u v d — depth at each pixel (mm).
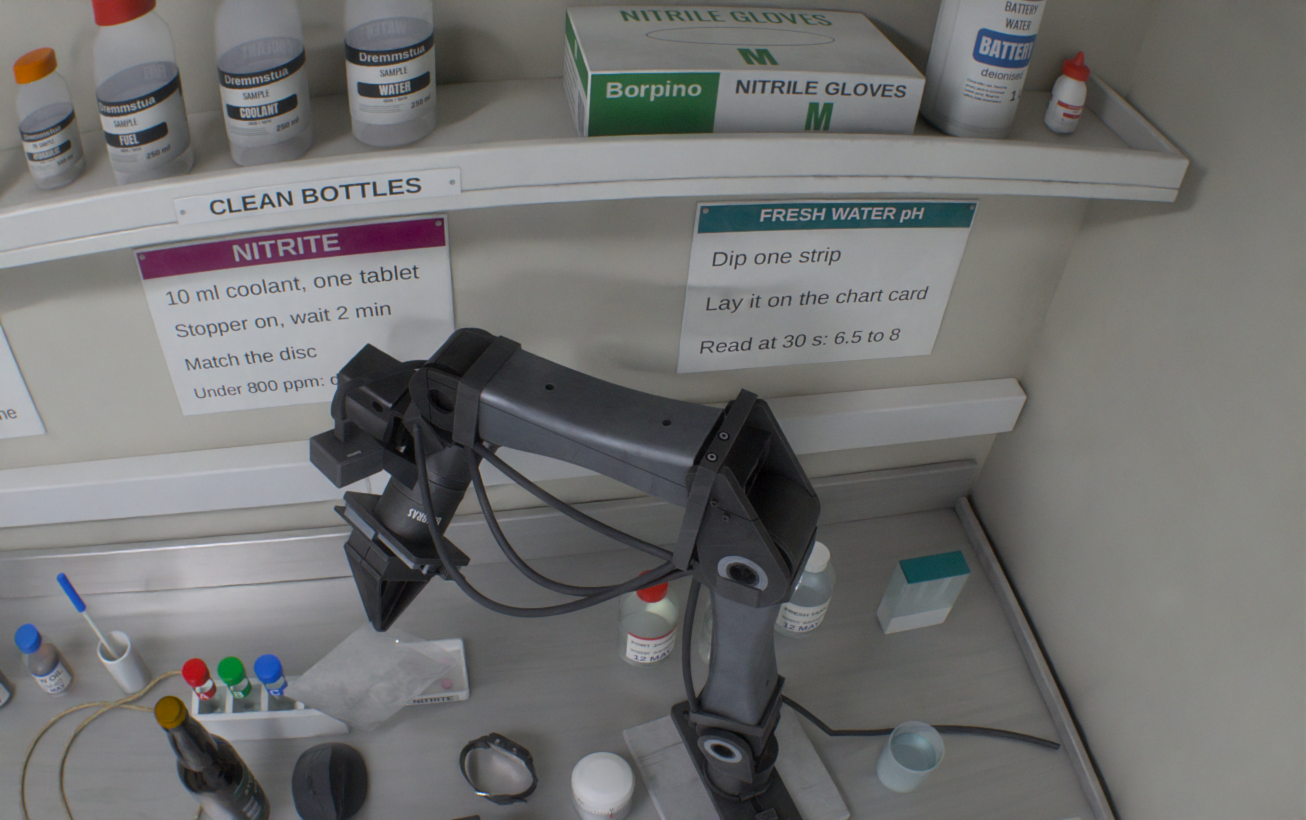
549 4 681
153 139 549
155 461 899
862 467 1169
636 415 662
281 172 552
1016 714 1029
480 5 669
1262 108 658
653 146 602
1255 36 645
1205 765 790
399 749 942
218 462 908
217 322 811
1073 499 1023
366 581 775
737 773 861
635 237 859
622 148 598
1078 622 1021
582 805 880
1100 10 765
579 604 679
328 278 810
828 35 670
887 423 1064
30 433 839
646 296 910
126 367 822
